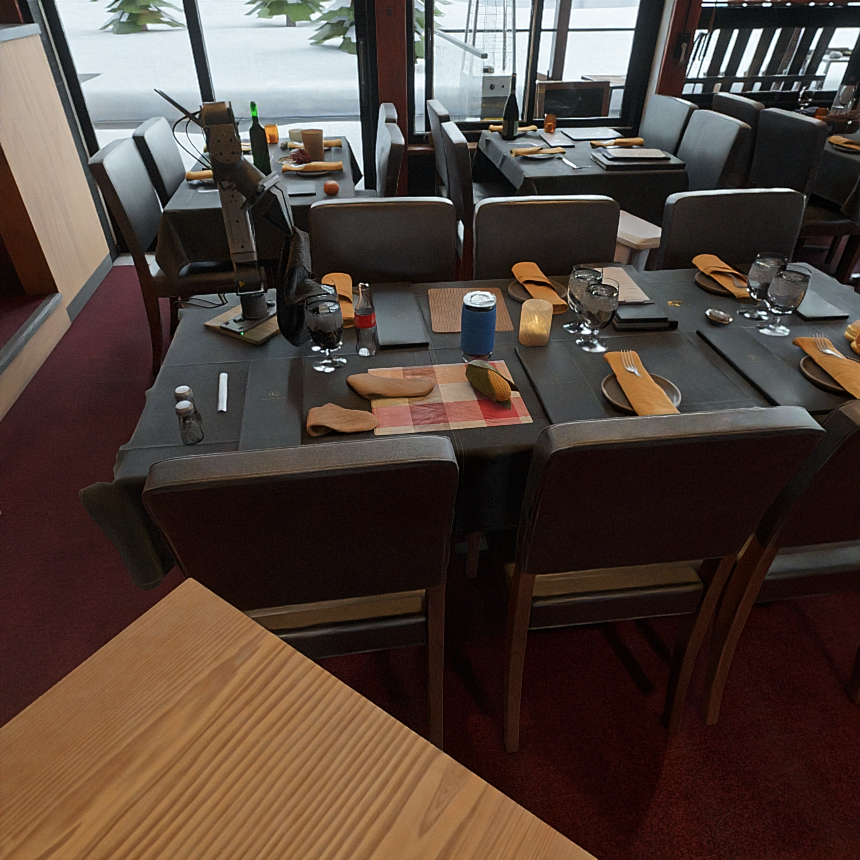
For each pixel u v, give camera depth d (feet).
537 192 9.210
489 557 6.323
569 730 4.875
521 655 4.267
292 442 3.816
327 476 2.788
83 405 8.548
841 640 5.544
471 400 4.268
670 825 4.334
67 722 1.653
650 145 11.645
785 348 4.878
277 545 3.149
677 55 11.619
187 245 8.028
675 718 4.799
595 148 10.319
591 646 5.486
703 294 5.705
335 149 10.455
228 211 4.786
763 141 10.565
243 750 1.593
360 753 1.587
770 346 4.904
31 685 5.179
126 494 3.633
